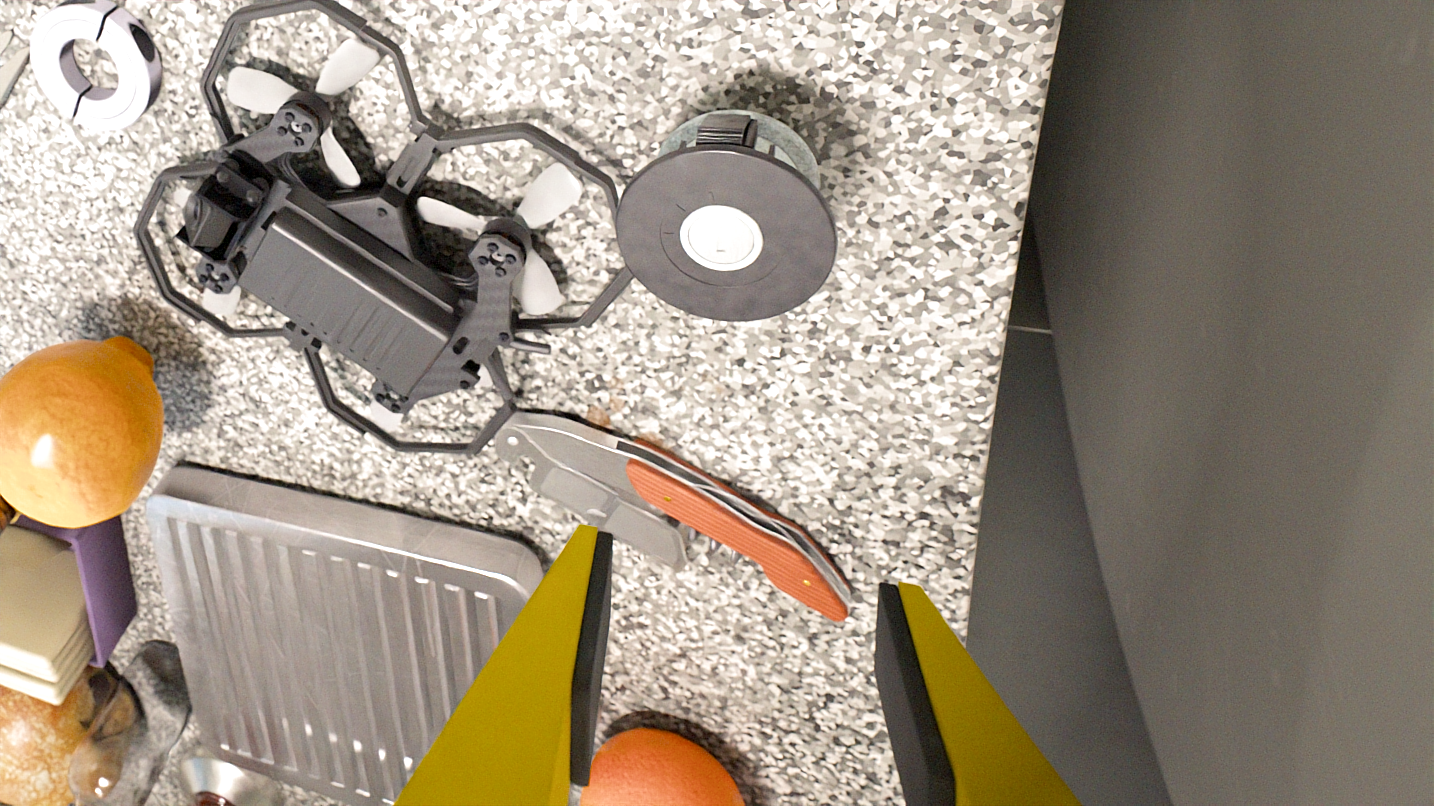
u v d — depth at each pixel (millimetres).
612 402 420
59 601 570
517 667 131
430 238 418
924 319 358
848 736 449
